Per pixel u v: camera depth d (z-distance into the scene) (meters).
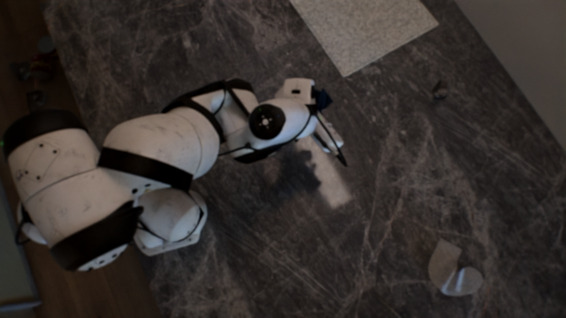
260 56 1.311
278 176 1.197
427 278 1.115
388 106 1.262
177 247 1.130
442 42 1.328
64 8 1.363
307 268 1.122
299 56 1.311
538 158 1.215
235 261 1.127
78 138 0.507
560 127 1.195
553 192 1.185
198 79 1.287
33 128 0.479
